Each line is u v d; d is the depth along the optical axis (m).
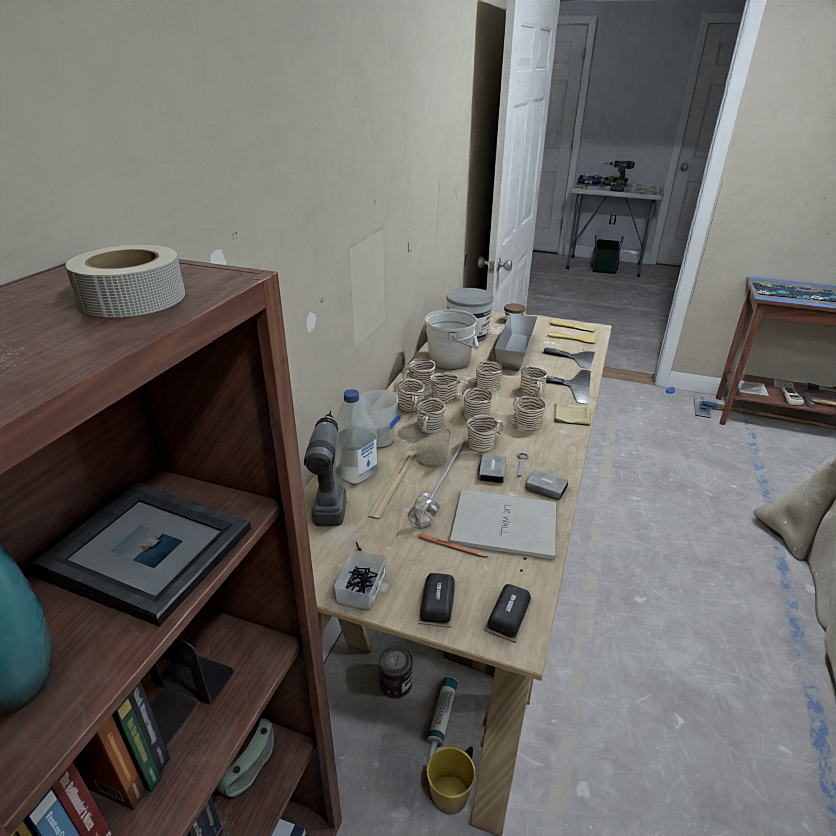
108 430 0.928
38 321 0.635
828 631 2.040
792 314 2.987
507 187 2.769
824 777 1.729
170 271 0.666
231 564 0.867
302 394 1.568
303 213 1.407
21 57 0.724
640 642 2.121
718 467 3.032
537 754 1.777
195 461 1.012
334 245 1.585
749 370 3.561
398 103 1.810
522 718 1.452
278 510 0.973
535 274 5.677
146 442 1.013
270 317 0.790
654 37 5.107
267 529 0.949
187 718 1.025
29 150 0.754
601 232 6.028
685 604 2.270
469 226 2.866
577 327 2.523
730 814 1.642
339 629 2.131
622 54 5.242
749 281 3.219
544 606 1.253
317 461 1.289
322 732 1.284
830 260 3.143
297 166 1.345
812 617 2.225
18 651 0.626
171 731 1.003
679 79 5.192
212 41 1.023
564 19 5.247
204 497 0.989
